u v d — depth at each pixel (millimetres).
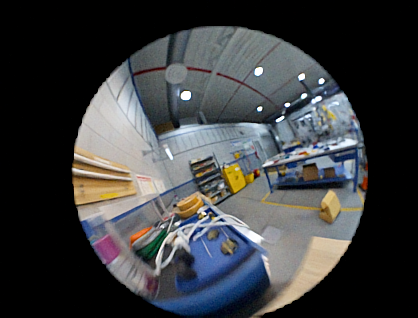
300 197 1017
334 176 473
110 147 212
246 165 3951
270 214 1162
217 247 170
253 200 1932
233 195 2901
